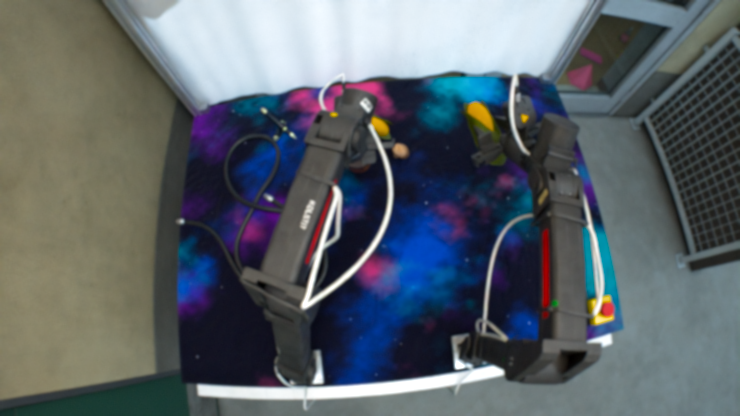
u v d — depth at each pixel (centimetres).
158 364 102.9
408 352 74.2
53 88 64.4
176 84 80.8
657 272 162.5
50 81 63.0
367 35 82.1
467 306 77.5
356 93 51.1
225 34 73.7
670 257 165.2
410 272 80.5
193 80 85.7
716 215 139.2
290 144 92.5
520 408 142.6
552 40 84.3
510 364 38.5
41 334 55.0
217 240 82.4
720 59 113.2
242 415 143.2
